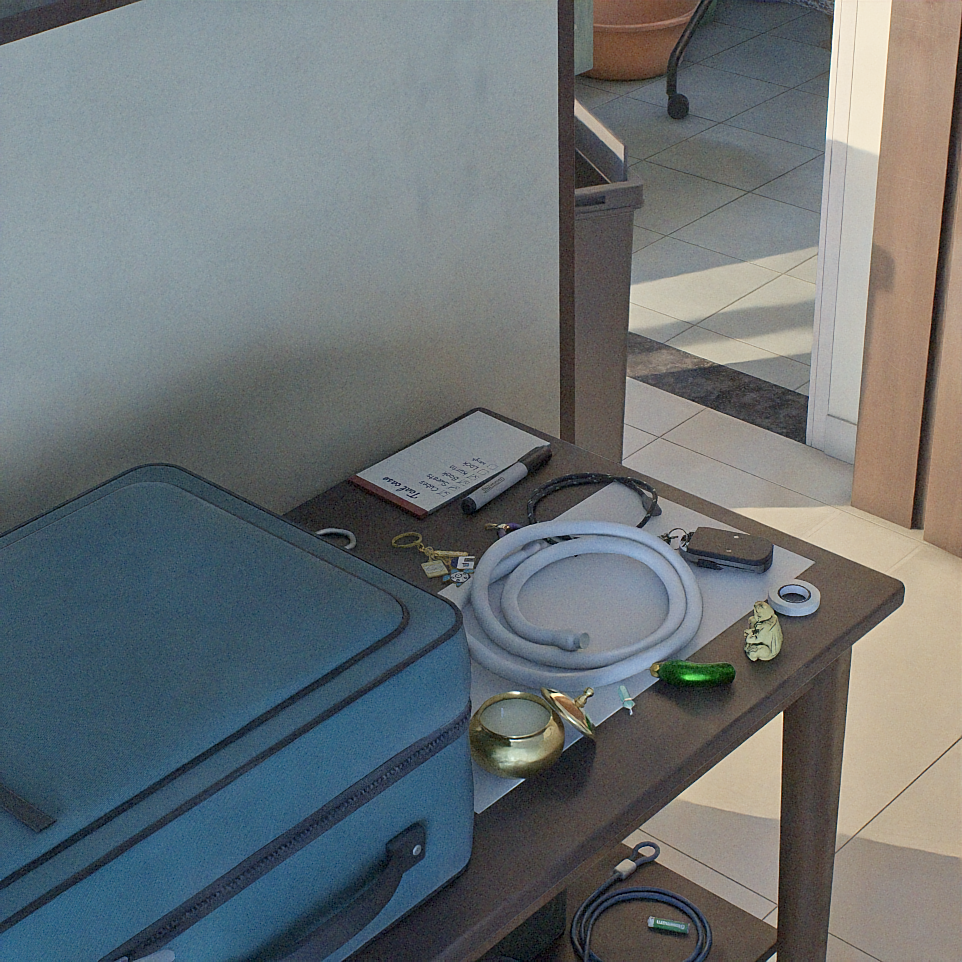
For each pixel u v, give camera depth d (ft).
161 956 4.171
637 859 7.338
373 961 4.827
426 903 4.993
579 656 5.775
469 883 5.051
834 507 10.978
